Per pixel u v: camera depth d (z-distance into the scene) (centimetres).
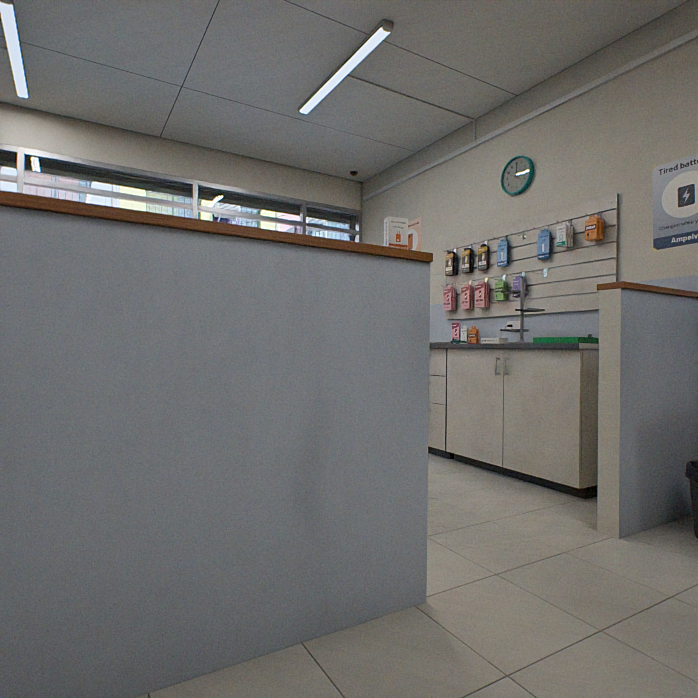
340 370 140.2
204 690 114.8
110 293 109.6
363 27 283.6
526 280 345.0
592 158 304.7
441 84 343.2
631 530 216.7
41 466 102.9
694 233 254.0
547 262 330.0
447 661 126.7
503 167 367.6
